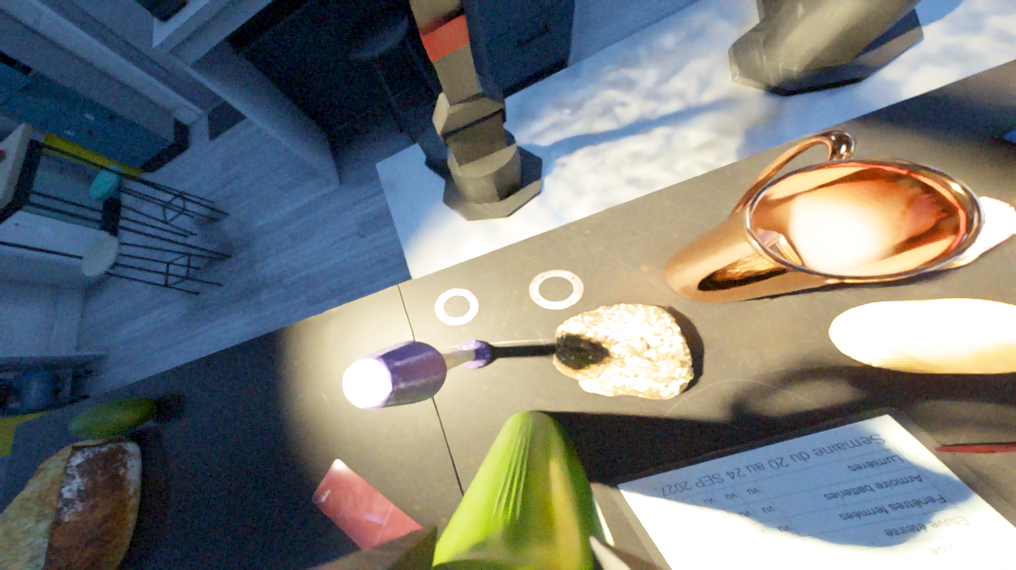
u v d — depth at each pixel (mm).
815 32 301
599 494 202
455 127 305
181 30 744
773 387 184
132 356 1751
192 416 365
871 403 168
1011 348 120
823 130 207
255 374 345
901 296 174
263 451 313
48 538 309
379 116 1493
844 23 284
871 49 313
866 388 170
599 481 203
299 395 314
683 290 203
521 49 1028
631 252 232
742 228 128
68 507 307
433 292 287
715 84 370
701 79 377
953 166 180
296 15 1069
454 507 232
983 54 287
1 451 1360
